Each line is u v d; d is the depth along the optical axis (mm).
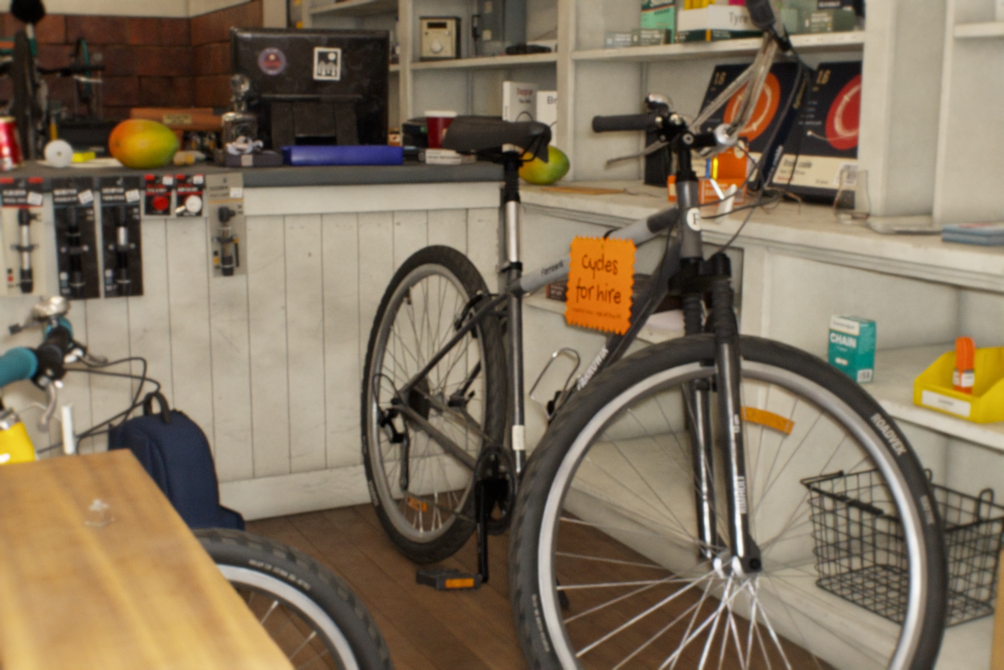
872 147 2477
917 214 2556
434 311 3236
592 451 3370
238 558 1520
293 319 3062
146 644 709
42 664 682
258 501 3086
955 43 2282
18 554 849
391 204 3114
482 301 2576
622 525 2942
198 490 2452
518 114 3766
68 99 8185
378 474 3014
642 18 3485
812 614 2325
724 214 1933
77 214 2707
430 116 3485
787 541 2544
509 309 2463
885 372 2344
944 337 2655
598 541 2957
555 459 1827
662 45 3114
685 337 1926
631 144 3694
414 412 2708
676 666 2294
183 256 2911
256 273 3000
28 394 2802
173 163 3070
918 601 1928
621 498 2965
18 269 2715
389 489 2986
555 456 1828
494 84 4459
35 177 2694
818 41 2598
